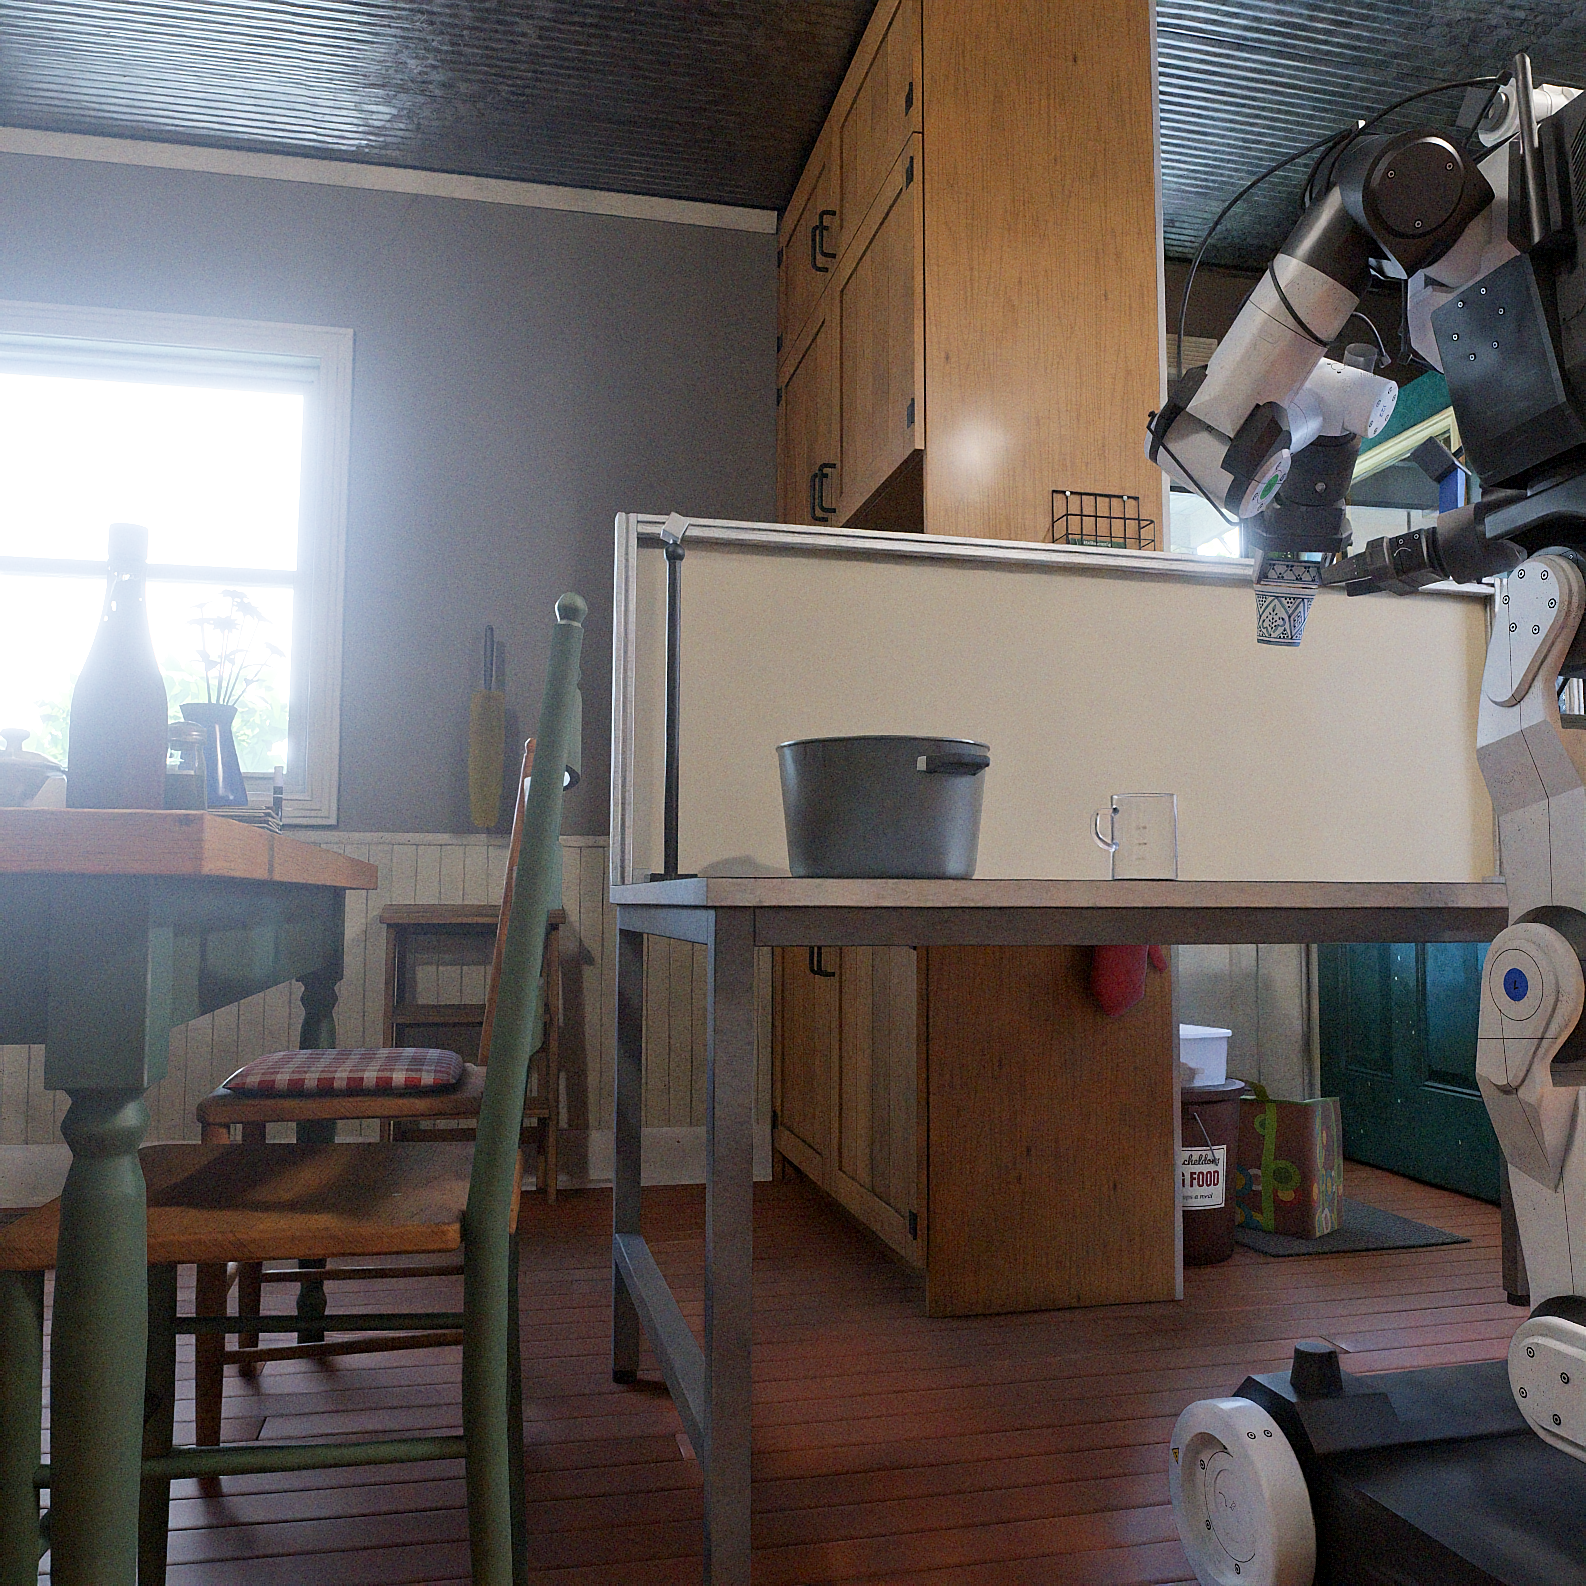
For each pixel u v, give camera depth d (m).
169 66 2.938
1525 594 1.212
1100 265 2.465
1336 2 2.705
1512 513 1.262
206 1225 1.021
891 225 2.549
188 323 3.211
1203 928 1.319
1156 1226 2.343
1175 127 3.171
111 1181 0.897
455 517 3.334
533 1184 3.231
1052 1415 1.814
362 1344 1.659
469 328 3.378
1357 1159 3.568
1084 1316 2.254
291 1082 1.684
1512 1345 1.198
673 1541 1.450
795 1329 2.184
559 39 2.852
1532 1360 1.163
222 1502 1.528
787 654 2.120
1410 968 3.363
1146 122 2.511
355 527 3.278
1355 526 3.912
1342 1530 1.218
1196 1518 1.369
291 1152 1.322
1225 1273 2.516
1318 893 1.341
